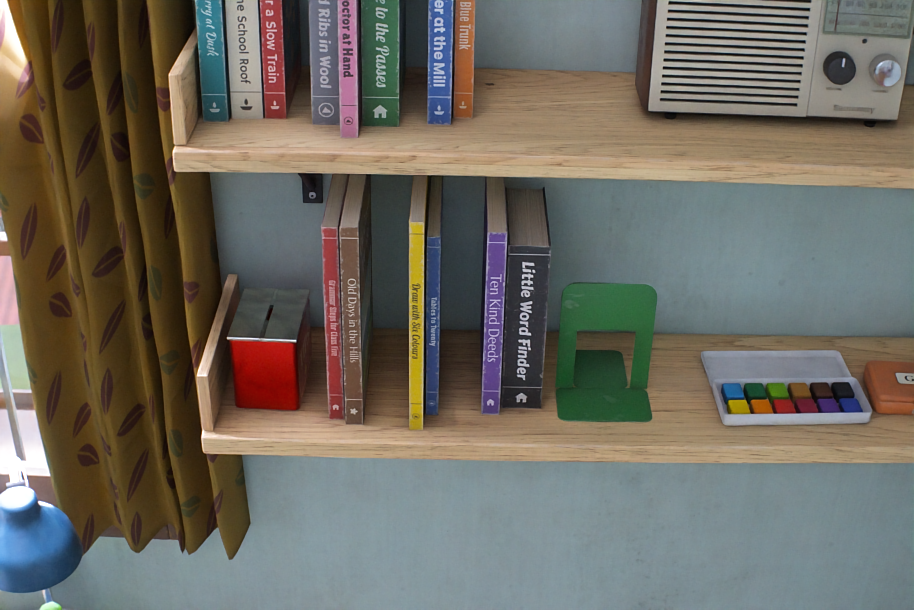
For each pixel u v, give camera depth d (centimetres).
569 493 163.4
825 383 139.7
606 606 173.6
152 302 135.2
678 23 117.6
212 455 146.1
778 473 161.9
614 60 134.1
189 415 150.7
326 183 141.5
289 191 142.0
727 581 171.4
